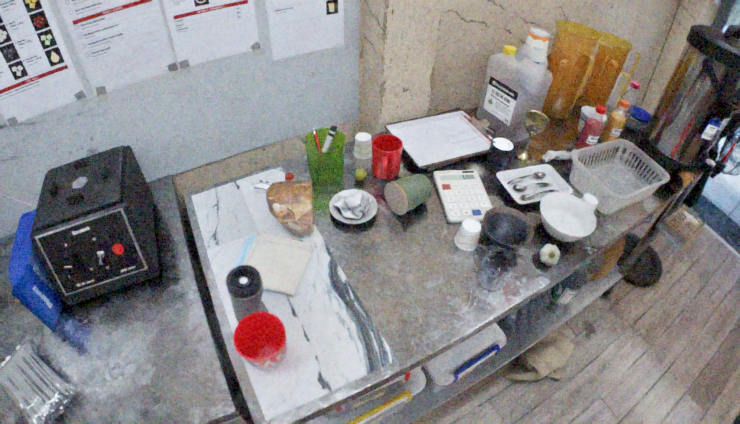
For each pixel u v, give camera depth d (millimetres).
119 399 593
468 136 1124
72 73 722
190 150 1027
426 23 980
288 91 1059
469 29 1209
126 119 868
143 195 824
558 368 1423
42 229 627
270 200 840
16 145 743
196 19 796
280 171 1029
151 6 724
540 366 1380
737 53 735
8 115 690
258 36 903
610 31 1582
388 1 884
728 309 1603
